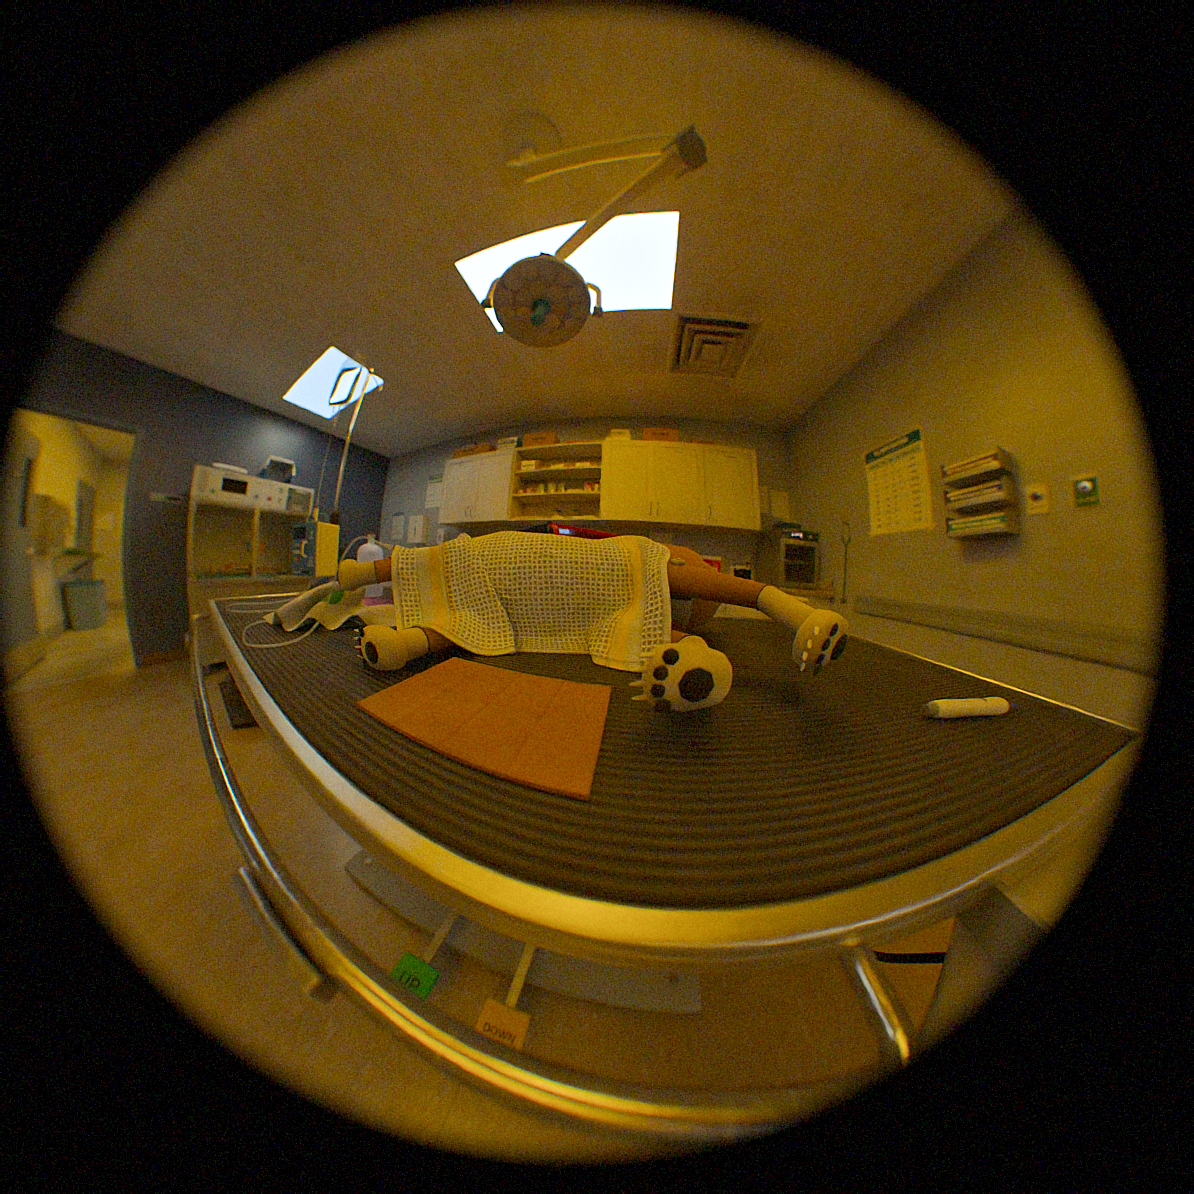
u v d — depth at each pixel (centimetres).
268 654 14.9
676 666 13.5
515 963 18.0
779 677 21.6
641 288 81.6
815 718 13.1
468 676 21.0
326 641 22.6
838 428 113.4
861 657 23.2
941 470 42.0
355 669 18.1
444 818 7.0
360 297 63.6
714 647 34.2
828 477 136.1
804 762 9.2
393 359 121.7
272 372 82.8
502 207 38.3
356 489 256.4
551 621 34.7
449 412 212.1
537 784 9.7
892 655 21.5
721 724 14.9
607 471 201.1
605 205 26.9
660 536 224.9
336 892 21.7
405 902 25.5
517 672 23.2
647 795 9.3
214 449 79.6
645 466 194.6
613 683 22.9
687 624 34.7
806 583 154.4
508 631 31.3
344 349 95.6
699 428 209.8
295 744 6.9
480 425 246.5
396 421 210.0
